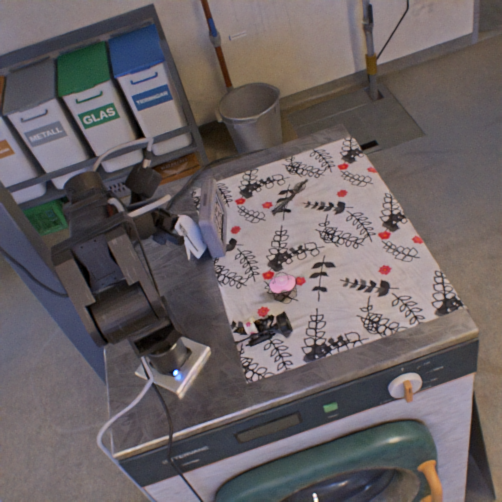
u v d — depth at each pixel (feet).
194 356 3.263
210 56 8.815
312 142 4.359
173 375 3.187
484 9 10.365
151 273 2.277
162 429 3.036
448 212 7.358
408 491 3.972
